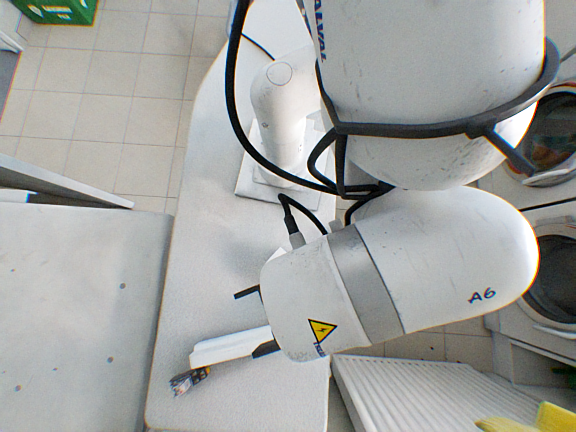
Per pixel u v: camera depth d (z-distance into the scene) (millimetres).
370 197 179
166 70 1633
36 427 515
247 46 646
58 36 1678
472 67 75
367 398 823
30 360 538
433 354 1326
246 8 118
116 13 1712
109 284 567
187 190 576
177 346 516
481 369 1313
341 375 985
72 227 590
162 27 1692
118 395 526
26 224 591
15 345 543
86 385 529
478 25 71
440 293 124
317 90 313
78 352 541
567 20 1008
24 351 541
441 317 132
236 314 528
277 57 640
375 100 90
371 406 778
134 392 528
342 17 84
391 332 137
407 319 131
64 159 1521
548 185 1075
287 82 300
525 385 1143
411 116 86
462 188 145
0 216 595
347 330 145
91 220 593
